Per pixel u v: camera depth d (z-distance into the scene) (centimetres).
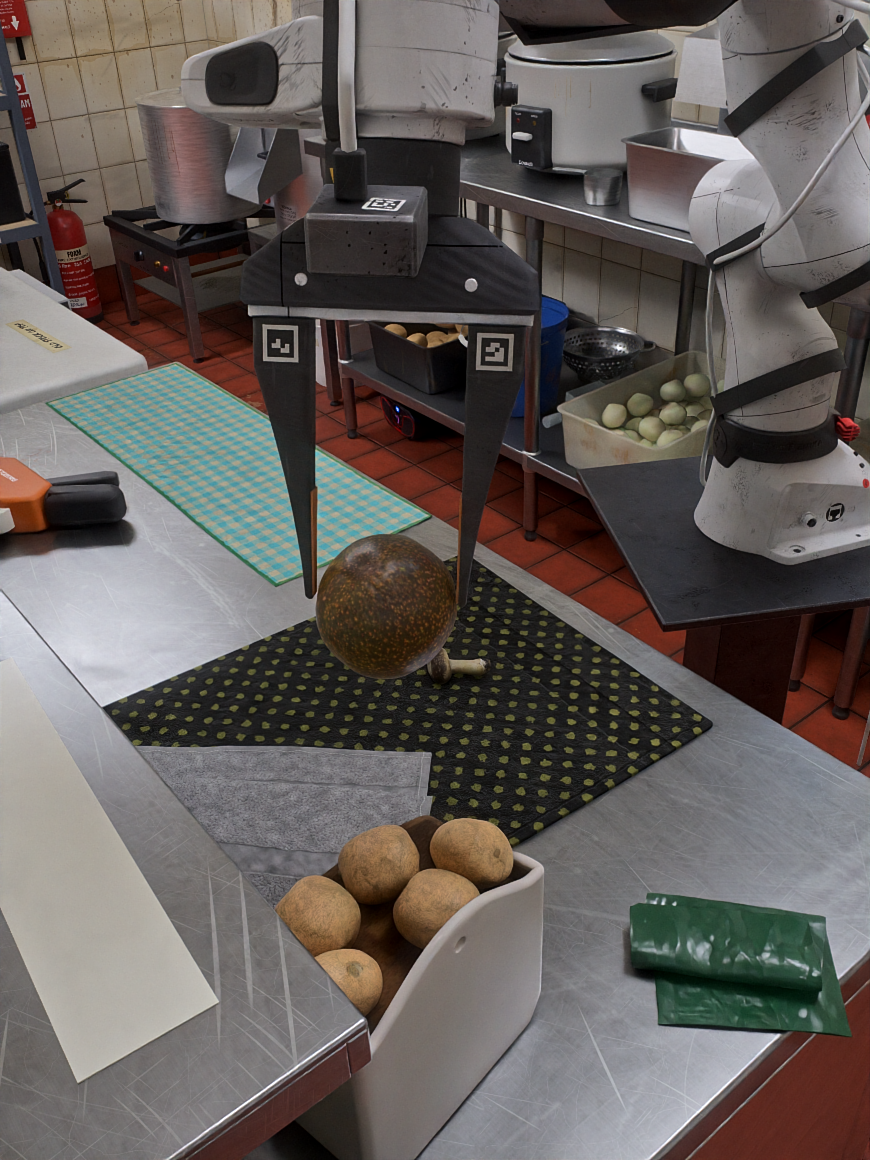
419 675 103.4
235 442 147.4
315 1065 43.8
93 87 415.7
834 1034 71.2
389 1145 61.4
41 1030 45.0
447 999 60.7
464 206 343.7
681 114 271.4
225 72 43.8
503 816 87.8
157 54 425.7
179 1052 43.9
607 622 110.1
